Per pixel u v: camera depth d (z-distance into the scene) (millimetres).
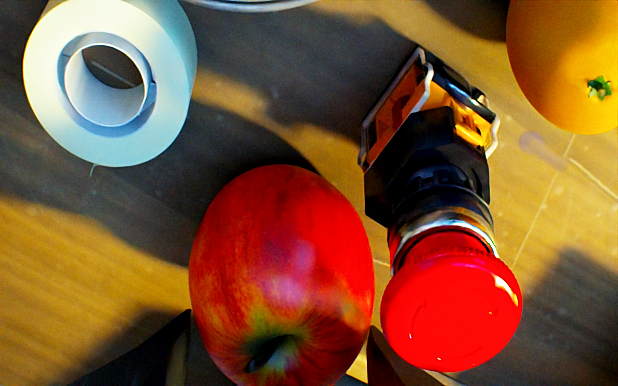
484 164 242
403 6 265
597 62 218
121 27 246
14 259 318
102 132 266
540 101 235
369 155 272
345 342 261
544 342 342
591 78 220
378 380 264
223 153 293
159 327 336
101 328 337
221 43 271
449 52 273
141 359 232
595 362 349
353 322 260
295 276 248
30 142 290
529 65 231
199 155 293
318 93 281
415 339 213
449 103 256
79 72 268
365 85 279
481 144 248
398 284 206
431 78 255
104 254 316
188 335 272
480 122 263
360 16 267
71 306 331
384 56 274
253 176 272
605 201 305
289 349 265
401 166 243
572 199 304
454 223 217
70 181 299
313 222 258
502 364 348
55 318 334
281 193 262
